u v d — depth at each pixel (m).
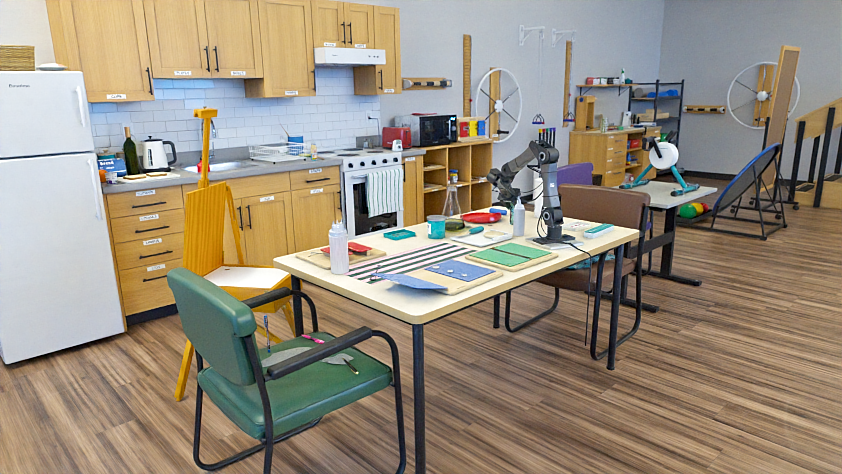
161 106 3.953
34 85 2.873
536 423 2.475
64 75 2.955
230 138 4.339
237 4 3.891
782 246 5.079
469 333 3.395
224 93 4.246
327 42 4.422
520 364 3.004
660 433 2.386
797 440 2.319
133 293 3.491
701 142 8.775
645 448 2.289
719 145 8.593
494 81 6.311
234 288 2.599
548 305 3.807
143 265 3.504
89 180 3.122
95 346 3.303
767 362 2.974
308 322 3.597
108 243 3.246
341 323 3.573
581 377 2.858
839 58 7.332
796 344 3.172
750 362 2.978
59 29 3.281
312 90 4.405
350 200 4.454
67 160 3.032
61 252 3.089
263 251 4.072
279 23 4.128
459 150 5.724
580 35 7.355
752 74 8.093
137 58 3.519
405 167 4.877
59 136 2.988
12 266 2.943
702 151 8.789
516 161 2.621
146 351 3.228
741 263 4.620
